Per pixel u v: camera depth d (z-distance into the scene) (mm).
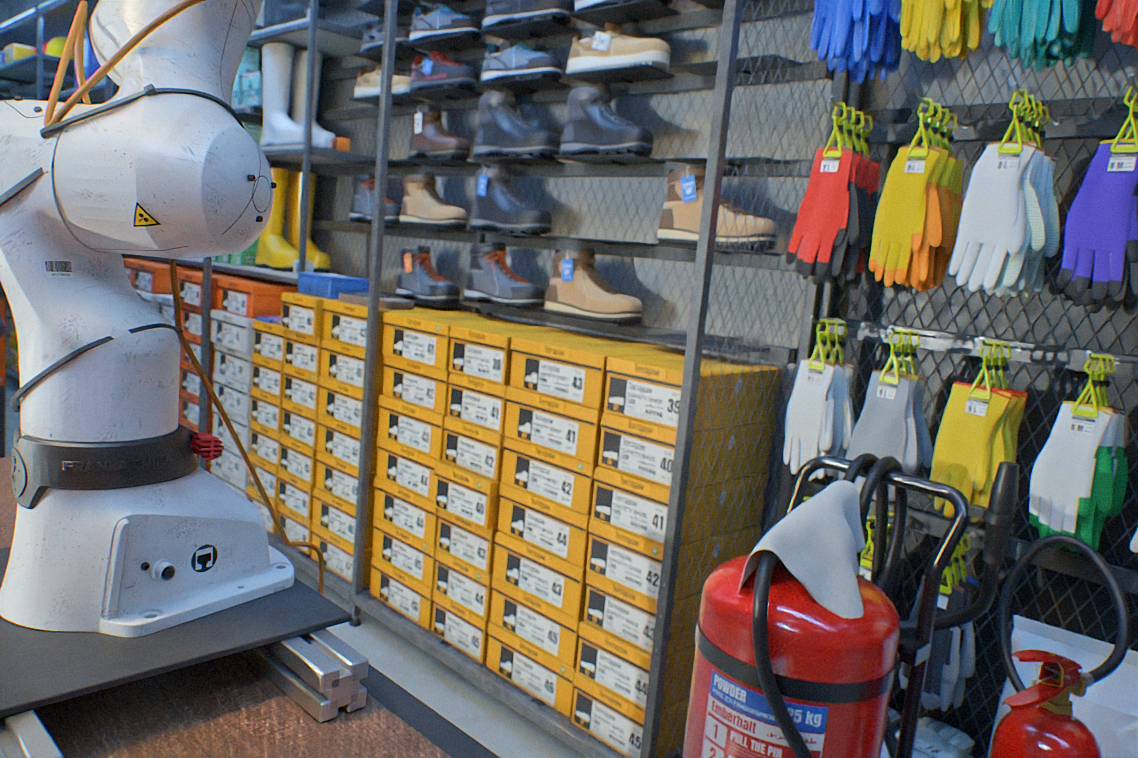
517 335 2122
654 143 2281
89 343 617
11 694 544
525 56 2350
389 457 2468
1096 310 1390
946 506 1531
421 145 2704
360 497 2510
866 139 1691
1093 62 1558
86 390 622
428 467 2332
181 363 3511
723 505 1820
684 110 2207
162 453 663
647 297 2318
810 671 1170
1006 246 1398
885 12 1563
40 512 634
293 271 3082
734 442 1852
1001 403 1469
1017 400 1490
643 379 1778
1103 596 1559
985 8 1486
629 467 1820
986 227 1424
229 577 720
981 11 1490
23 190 604
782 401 1921
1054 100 1584
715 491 1827
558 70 2328
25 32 5326
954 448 1518
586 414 1897
